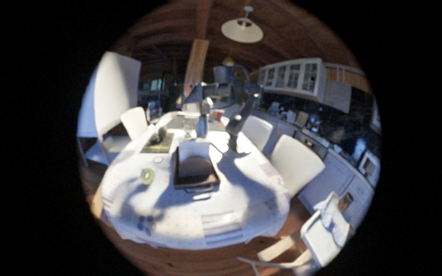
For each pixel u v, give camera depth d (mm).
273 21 563
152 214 163
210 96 361
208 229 178
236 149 547
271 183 370
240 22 812
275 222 223
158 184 261
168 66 3536
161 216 171
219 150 552
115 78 388
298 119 1735
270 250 341
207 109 377
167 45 1524
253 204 278
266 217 227
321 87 987
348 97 573
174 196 246
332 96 904
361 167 324
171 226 155
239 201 286
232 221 211
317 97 1064
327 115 1090
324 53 588
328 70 785
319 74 855
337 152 681
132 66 613
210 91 340
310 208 870
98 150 556
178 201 235
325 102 1085
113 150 781
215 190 310
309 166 509
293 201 1078
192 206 236
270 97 2667
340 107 792
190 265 298
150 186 240
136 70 760
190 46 1816
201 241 149
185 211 214
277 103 2388
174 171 309
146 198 196
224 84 330
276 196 303
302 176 526
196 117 1080
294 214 875
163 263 210
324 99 1092
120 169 224
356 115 491
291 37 799
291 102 1927
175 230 149
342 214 155
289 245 346
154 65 2879
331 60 594
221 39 1424
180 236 141
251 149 628
